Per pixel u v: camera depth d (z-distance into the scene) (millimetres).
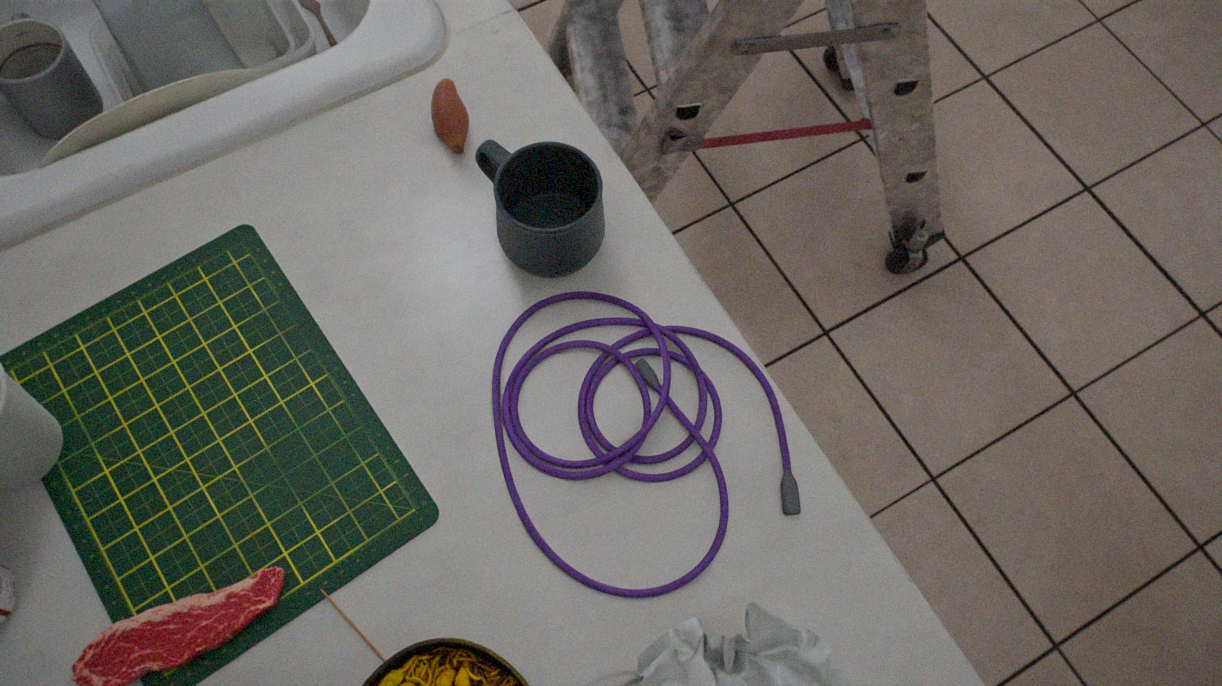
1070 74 2009
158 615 636
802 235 1835
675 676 629
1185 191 1893
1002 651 1524
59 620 645
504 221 704
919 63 1297
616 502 686
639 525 679
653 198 1507
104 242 766
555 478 692
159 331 732
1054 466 1653
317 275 757
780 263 1809
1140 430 1683
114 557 661
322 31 1065
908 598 662
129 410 706
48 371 717
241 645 639
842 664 643
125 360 722
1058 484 1640
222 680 632
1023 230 1849
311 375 720
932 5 2081
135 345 727
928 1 2086
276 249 766
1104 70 2015
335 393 714
